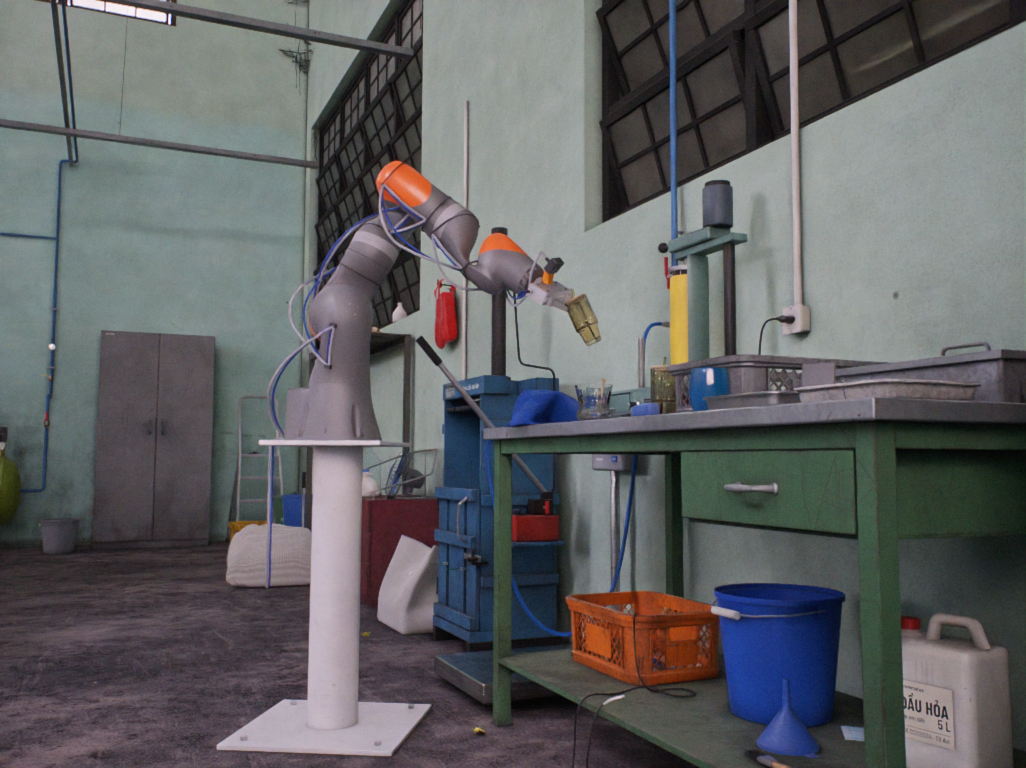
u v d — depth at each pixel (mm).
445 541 3733
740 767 1677
